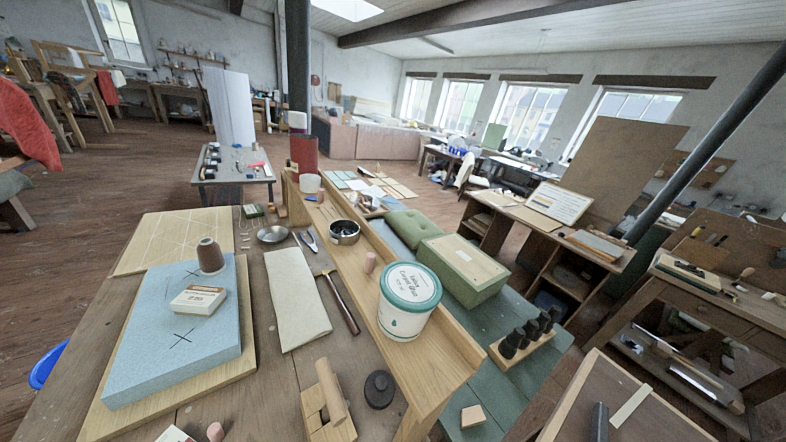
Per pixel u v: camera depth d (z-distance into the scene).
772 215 2.763
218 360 0.481
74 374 0.448
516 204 2.179
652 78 3.417
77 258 1.594
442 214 3.447
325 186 0.803
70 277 1.459
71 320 1.239
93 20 4.472
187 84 5.288
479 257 0.979
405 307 0.285
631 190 1.738
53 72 2.756
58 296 1.340
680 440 0.559
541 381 0.646
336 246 0.511
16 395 0.951
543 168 4.052
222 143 3.930
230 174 2.067
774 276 1.277
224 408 0.444
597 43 3.622
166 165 3.211
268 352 0.549
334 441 0.383
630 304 1.423
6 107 1.523
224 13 5.239
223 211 1.031
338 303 0.698
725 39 2.787
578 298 1.626
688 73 3.143
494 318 0.823
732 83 2.876
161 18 4.775
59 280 1.428
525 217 1.901
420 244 1.020
